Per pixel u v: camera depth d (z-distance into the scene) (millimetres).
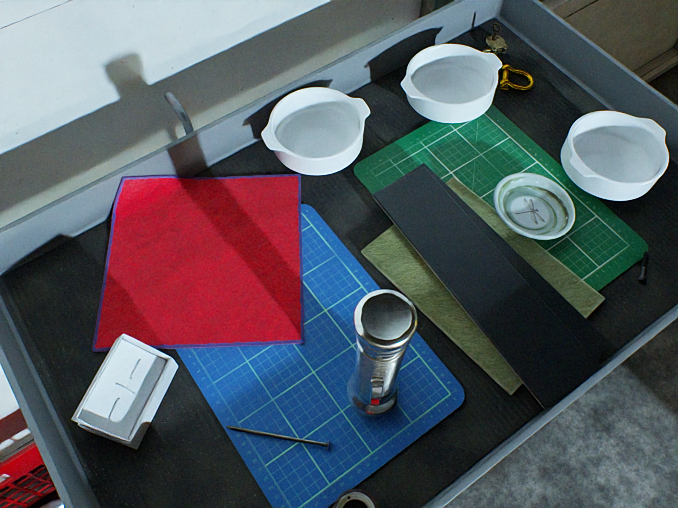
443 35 849
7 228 636
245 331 634
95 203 684
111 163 849
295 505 552
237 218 708
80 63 705
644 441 1386
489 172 741
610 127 740
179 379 614
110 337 634
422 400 600
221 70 843
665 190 730
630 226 705
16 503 1246
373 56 789
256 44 846
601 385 1451
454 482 565
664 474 1350
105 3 668
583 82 815
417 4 993
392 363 461
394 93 810
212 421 593
